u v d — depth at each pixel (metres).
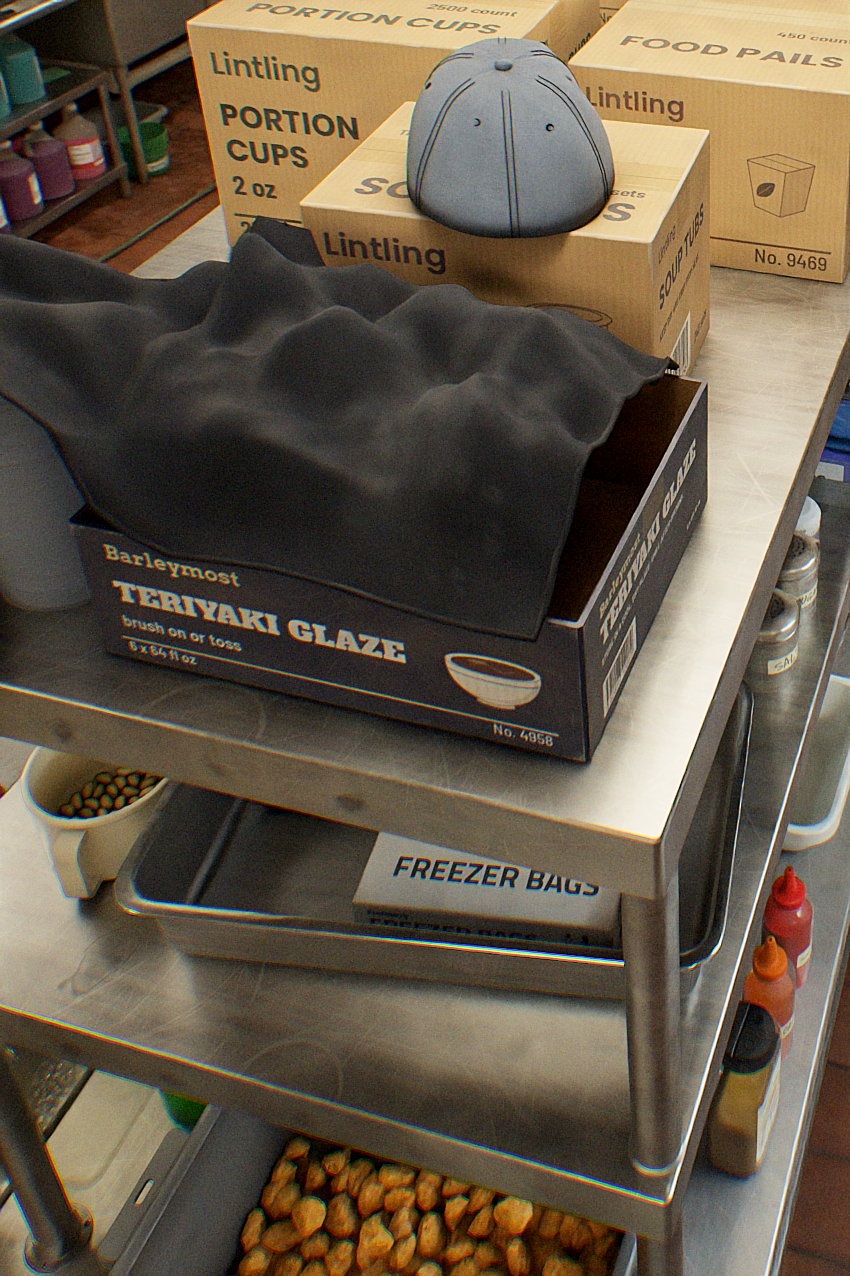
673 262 1.178
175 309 1.000
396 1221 1.472
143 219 5.425
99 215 5.447
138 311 0.970
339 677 0.935
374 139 1.243
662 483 0.995
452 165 1.083
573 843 0.882
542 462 0.875
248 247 1.017
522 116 1.096
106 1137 1.588
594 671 0.893
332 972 1.222
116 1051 1.174
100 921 1.261
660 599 1.037
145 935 1.249
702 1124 1.159
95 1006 1.191
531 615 0.850
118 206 5.516
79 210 5.480
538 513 0.865
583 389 0.954
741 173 1.430
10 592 1.041
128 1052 1.169
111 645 0.983
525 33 1.378
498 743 0.926
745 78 1.387
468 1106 1.124
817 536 1.702
